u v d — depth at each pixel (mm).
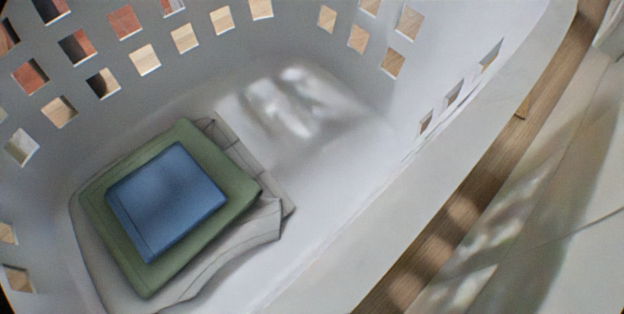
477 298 177
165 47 375
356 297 71
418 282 323
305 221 350
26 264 244
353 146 408
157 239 293
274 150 399
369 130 423
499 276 174
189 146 367
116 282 291
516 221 226
